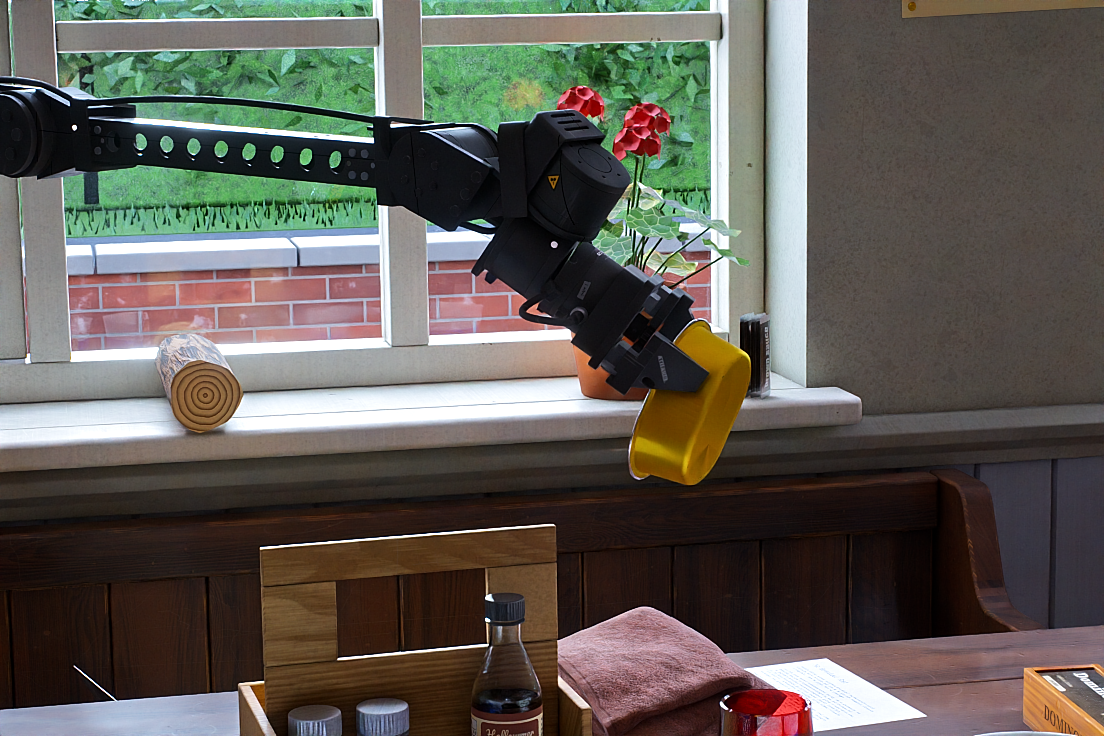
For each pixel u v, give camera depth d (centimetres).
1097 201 258.3
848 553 253.4
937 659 200.1
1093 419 259.7
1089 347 260.8
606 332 152.1
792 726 182.1
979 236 255.9
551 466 247.1
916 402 257.4
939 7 250.7
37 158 176.3
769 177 263.8
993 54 252.9
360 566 159.7
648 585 248.8
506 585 162.9
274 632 158.6
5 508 236.5
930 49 251.3
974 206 255.2
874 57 250.1
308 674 159.8
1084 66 255.4
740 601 251.3
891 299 254.8
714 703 178.8
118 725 185.2
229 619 239.4
